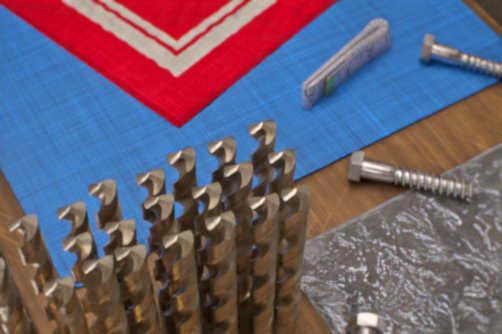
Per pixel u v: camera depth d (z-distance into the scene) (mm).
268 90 602
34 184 563
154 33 632
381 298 517
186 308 411
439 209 549
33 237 371
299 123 586
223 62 615
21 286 525
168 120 586
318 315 512
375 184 561
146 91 601
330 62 588
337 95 599
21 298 407
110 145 579
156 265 412
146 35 631
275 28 632
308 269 528
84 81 610
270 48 621
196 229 397
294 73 610
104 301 370
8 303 379
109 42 628
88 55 621
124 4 649
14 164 572
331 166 569
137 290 384
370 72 610
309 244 538
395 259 531
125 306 458
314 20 638
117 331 403
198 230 395
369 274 526
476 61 600
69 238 364
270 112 591
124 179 564
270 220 375
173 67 613
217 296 447
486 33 631
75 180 564
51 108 597
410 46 623
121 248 361
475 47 623
